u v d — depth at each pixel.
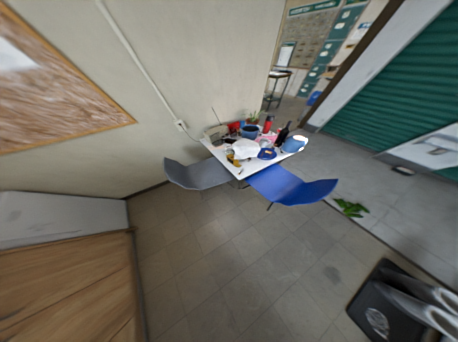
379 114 1.446
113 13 0.378
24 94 0.421
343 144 1.923
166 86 0.617
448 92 1.034
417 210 1.164
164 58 0.523
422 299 0.697
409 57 1.079
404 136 1.403
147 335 0.724
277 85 3.588
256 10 0.536
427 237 1.008
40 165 0.645
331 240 1.022
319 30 2.226
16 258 0.505
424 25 0.899
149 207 1.305
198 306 0.796
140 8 0.393
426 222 1.088
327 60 2.394
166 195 1.401
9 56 0.351
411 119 1.286
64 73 0.425
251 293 0.827
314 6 2.093
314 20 2.196
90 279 0.648
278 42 2.868
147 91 0.595
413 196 1.265
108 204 1.112
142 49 0.471
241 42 0.612
